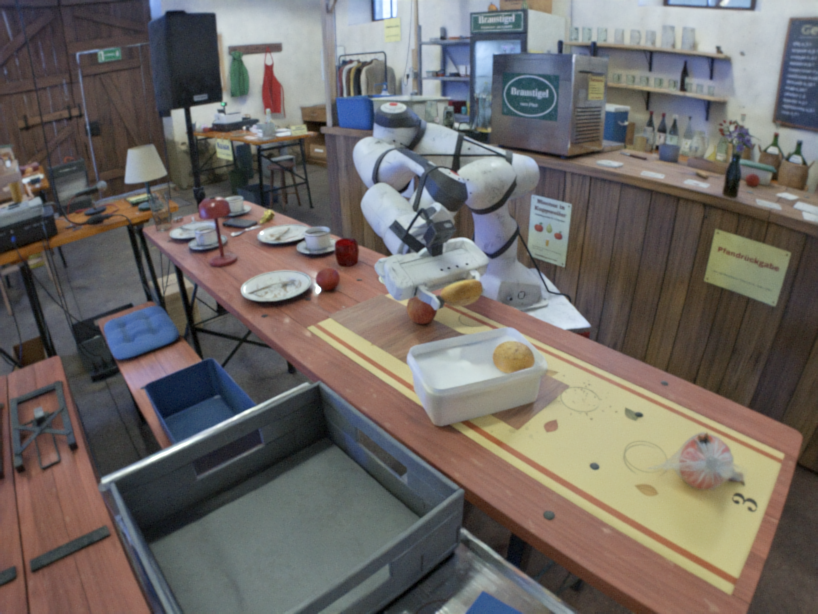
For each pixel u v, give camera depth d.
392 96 3.074
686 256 1.680
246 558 0.560
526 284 1.234
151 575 0.416
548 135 1.979
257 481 0.682
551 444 0.742
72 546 0.952
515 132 2.100
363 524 0.615
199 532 0.591
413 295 0.820
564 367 0.931
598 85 1.944
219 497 0.650
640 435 0.745
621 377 0.893
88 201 4.609
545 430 0.772
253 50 5.757
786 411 1.509
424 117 2.647
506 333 0.910
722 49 2.922
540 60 1.868
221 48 5.457
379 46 5.644
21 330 2.629
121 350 1.495
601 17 3.547
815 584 1.101
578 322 1.185
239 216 1.920
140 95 5.453
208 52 1.940
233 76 5.623
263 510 0.633
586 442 0.740
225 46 5.505
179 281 1.710
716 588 0.477
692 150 3.103
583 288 2.093
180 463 0.593
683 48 3.006
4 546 0.929
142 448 1.763
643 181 1.701
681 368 1.833
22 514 1.022
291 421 0.709
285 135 4.237
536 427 0.780
